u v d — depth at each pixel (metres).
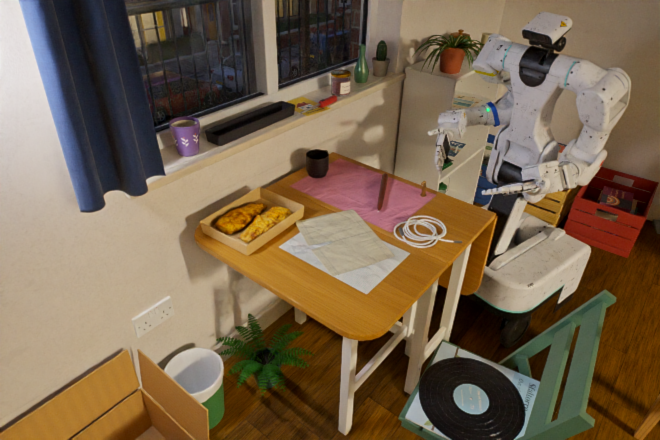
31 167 1.134
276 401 1.873
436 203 1.720
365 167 1.936
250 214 1.578
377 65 2.194
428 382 1.408
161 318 1.648
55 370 1.398
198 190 1.575
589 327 1.184
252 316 1.960
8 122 1.060
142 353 1.544
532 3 2.911
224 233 1.525
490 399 1.365
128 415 1.644
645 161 2.895
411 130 2.443
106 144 1.211
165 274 1.598
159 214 1.485
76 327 1.400
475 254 1.823
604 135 1.620
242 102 1.778
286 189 1.779
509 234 2.001
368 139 2.313
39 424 1.381
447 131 1.849
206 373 1.820
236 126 1.691
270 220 1.541
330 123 2.018
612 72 1.508
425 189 1.743
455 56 2.183
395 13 2.153
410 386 1.886
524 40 3.031
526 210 2.936
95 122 1.177
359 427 1.789
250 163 1.723
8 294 1.204
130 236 1.430
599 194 3.098
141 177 1.248
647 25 2.602
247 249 1.430
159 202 1.468
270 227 1.526
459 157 2.723
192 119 1.512
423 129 2.395
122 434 1.656
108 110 1.132
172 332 1.730
